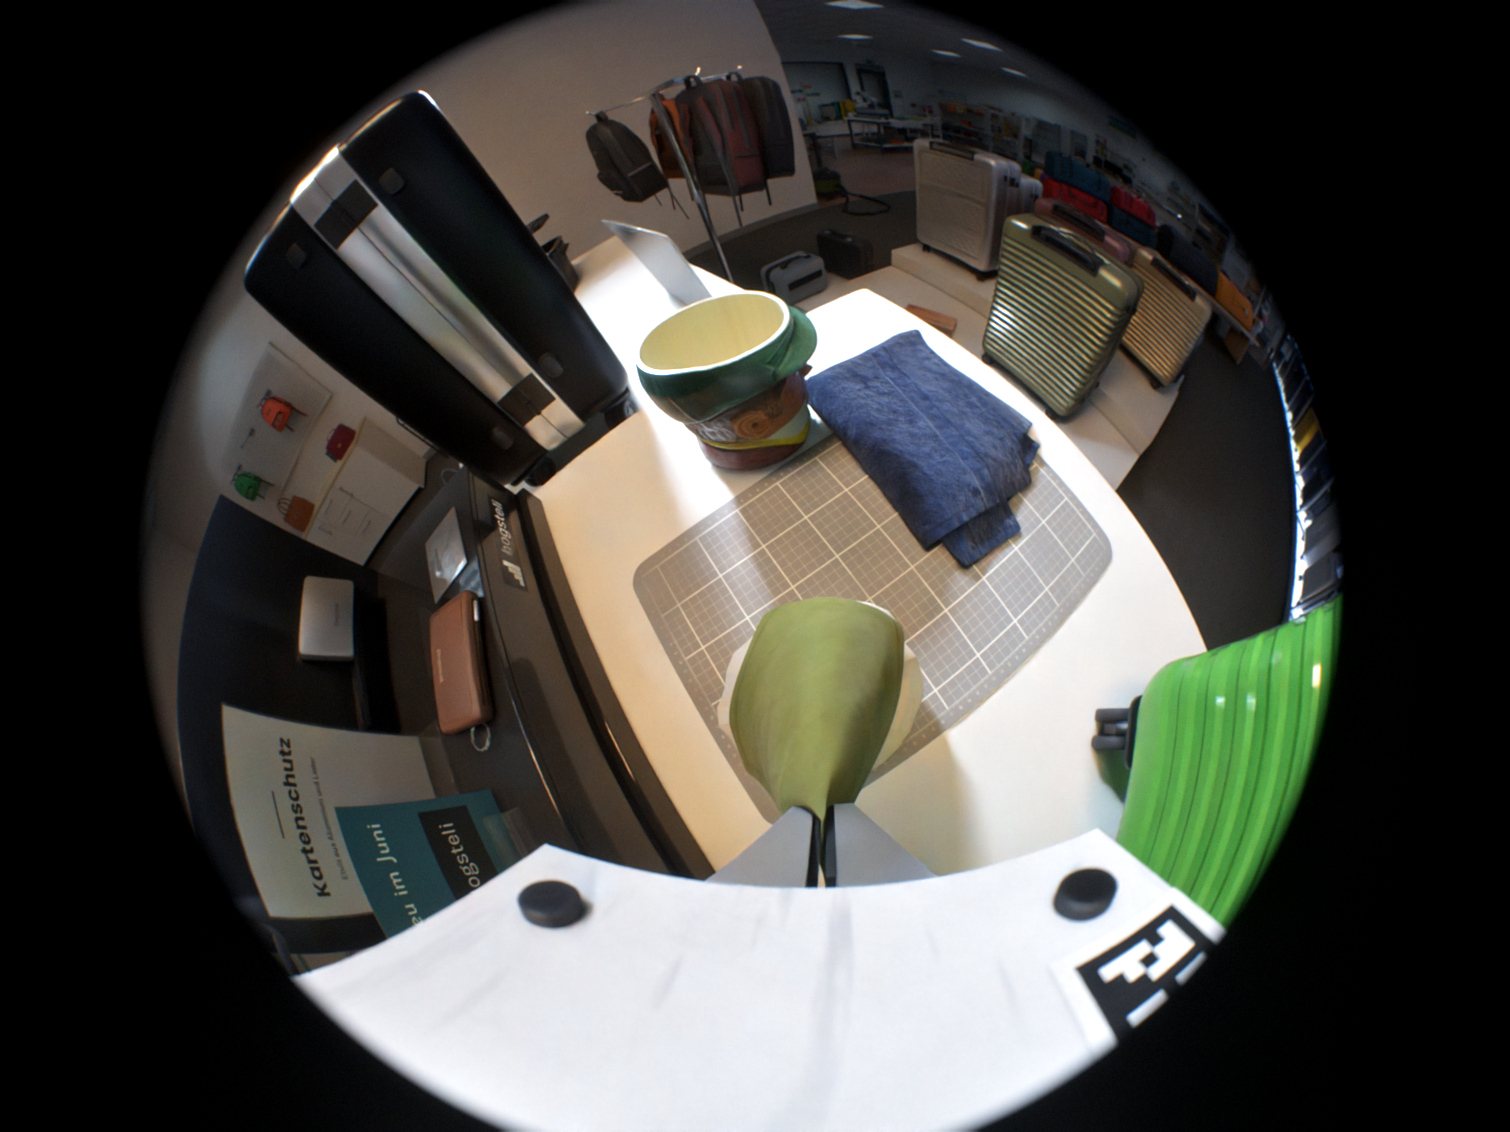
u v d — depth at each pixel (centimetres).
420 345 25.2
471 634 24.2
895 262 153.4
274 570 17.5
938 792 25.7
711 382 25.9
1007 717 25.9
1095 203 79.2
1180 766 9.1
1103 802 19.5
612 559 40.7
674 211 197.1
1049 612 27.1
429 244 17.0
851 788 9.9
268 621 15.2
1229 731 5.6
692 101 43.8
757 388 26.9
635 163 70.3
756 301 28.3
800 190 212.3
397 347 23.3
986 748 25.7
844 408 34.7
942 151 70.4
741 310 30.0
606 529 42.2
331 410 149.7
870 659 15.7
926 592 31.0
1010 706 26.1
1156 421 82.8
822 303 156.6
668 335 30.8
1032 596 28.0
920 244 145.7
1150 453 104.9
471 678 22.6
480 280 24.2
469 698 22.1
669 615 36.6
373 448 182.8
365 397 168.5
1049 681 25.6
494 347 31.3
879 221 208.7
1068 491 29.4
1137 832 10.8
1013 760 24.5
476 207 16.9
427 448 244.7
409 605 30.3
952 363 37.7
